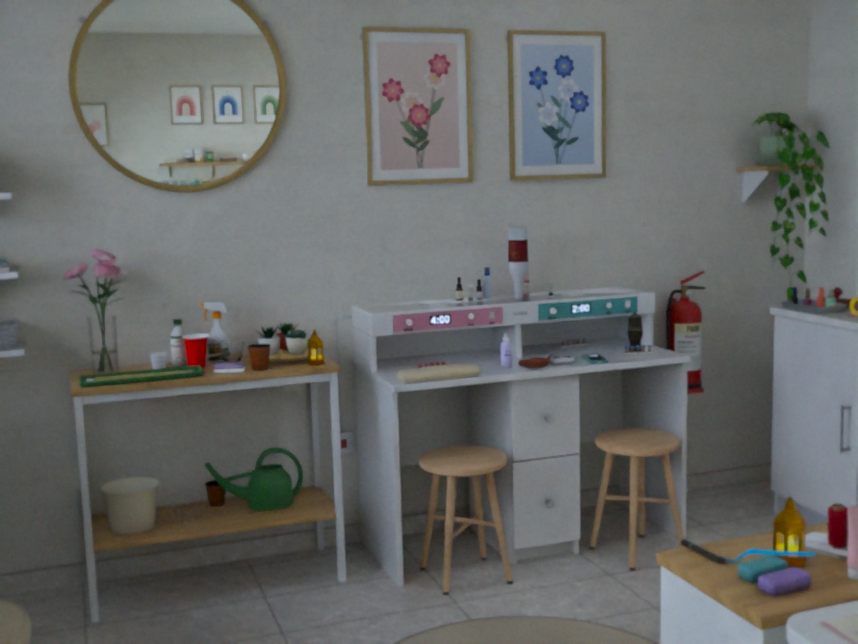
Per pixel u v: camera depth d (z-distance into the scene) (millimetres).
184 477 3877
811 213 4645
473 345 4197
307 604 3559
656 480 4217
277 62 3773
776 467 4291
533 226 4234
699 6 4365
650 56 4317
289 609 3522
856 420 3828
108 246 3680
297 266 3921
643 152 4363
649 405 4225
